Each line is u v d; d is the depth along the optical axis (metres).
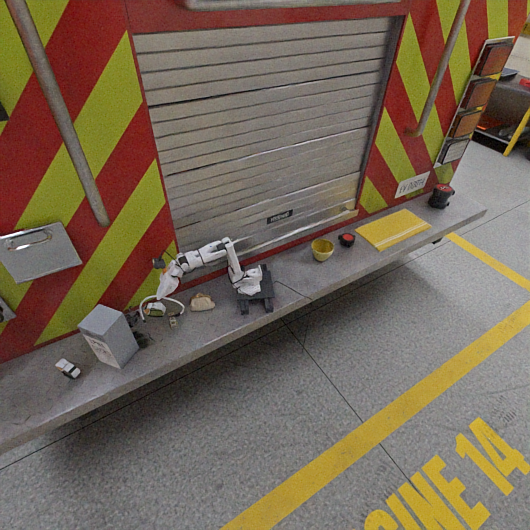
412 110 1.417
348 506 1.308
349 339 1.864
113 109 0.812
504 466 1.430
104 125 0.823
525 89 3.295
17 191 0.810
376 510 1.302
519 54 3.623
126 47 0.751
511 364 1.789
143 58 0.814
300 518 1.275
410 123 1.464
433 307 2.054
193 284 1.350
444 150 1.723
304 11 0.916
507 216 2.793
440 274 2.265
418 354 1.812
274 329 1.893
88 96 0.769
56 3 0.649
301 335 1.871
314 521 1.270
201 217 1.193
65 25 0.675
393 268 2.290
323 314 1.983
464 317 2.006
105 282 1.112
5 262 0.865
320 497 1.326
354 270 1.460
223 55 0.908
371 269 1.518
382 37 1.152
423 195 1.925
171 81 0.879
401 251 1.575
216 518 1.266
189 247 1.241
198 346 1.160
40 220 0.880
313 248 1.498
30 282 0.971
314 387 1.655
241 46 0.920
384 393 1.646
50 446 1.421
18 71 0.679
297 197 1.392
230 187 1.180
